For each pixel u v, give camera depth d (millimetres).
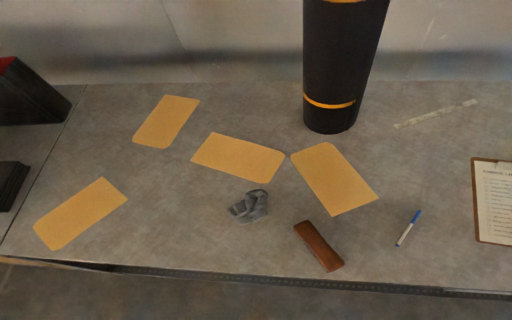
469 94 1124
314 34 707
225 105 1218
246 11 1228
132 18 1302
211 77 1623
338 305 1495
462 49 1313
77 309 1612
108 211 1023
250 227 944
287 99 1201
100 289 1655
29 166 1146
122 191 1059
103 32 1387
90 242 972
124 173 1098
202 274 1481
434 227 885
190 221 975
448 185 948
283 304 1524
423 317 1429
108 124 1231
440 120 1077
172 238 952
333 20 647
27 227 1024
